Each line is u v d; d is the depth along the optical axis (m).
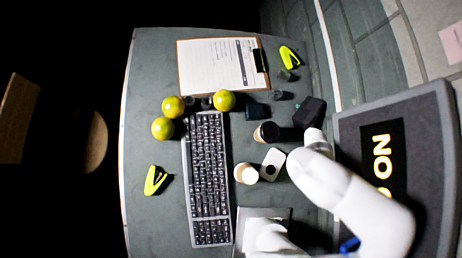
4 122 0.358
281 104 0.705
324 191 0.284
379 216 0.203
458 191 0.175
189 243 0.569
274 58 0.726
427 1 0.243
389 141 0.311
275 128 0.573
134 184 0.556
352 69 0.523
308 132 0.478
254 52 0.699
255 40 0.714
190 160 0.589
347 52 0.536
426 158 0.229
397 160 0.290
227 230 0.585
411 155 0.260
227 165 0.633
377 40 0.412
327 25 0.616
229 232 0.585
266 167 0.646
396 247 0.169
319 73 0.696
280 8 0.987
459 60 0.207
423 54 0.286
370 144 0.361
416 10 0.277
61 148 0.702
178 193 0.586
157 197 0.568
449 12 0.203
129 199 0.545
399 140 0.287
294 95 0.723
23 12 0.990
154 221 0.554
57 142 0.699
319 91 0.703
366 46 0.455
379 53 0.413
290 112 0.710
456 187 0.174
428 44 0.269
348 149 0.431
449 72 0.233
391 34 0.363
